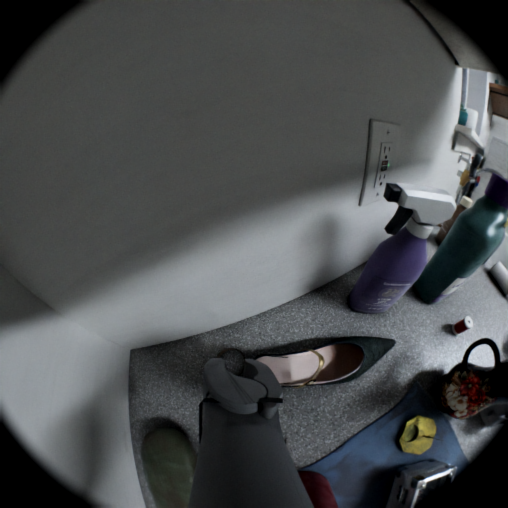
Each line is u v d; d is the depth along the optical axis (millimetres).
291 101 92
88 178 76
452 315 157
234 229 158
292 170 135
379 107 102
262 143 111
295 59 66
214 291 213
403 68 61
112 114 58
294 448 112
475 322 111
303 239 202
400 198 108
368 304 219
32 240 67
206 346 267
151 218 121
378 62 63
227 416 73
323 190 160
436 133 137
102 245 115
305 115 102
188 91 69
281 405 170
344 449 89
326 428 125
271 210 158
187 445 110
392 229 135
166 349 268
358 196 183
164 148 90
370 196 184
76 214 86
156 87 59
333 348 215
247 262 196
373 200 192
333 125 112
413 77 67
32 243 69
